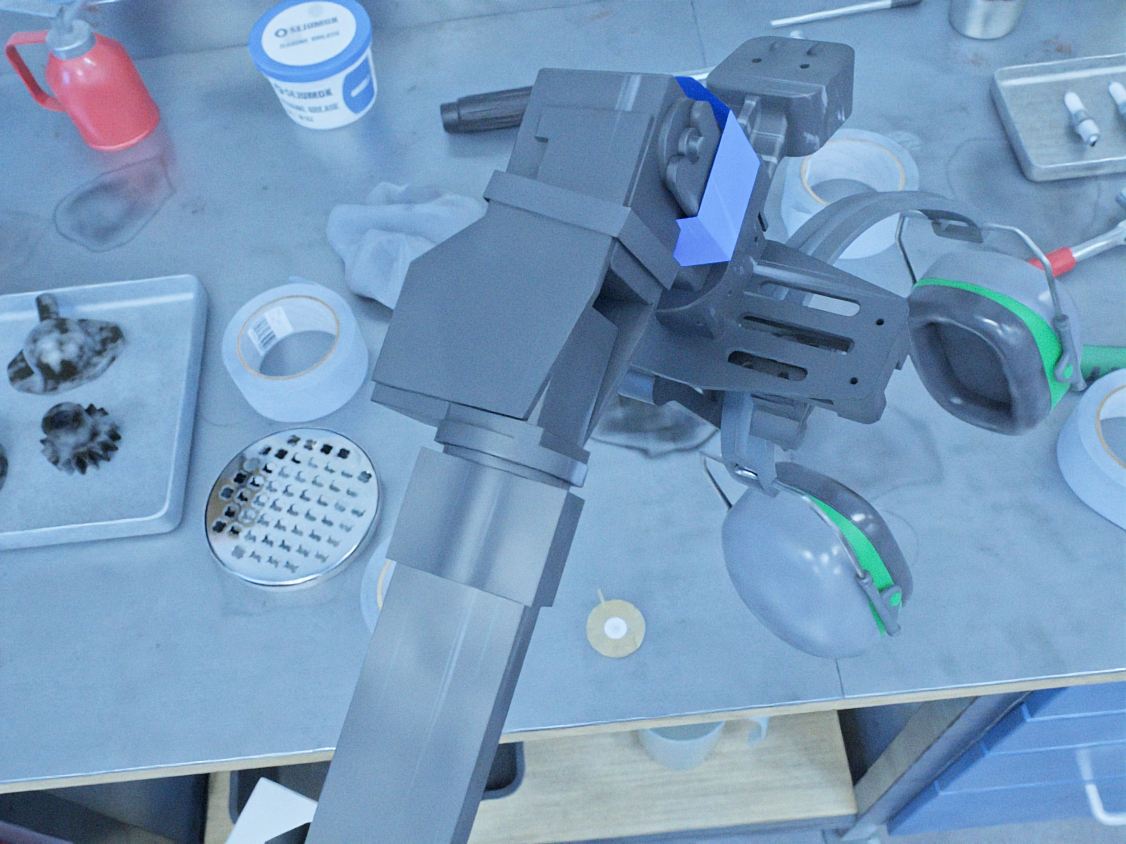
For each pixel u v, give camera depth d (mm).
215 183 982
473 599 283
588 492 781
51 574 784
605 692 703
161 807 1348
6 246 962
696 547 751
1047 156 908
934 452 774
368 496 781
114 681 736
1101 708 821
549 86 300
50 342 848
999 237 872
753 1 1050
